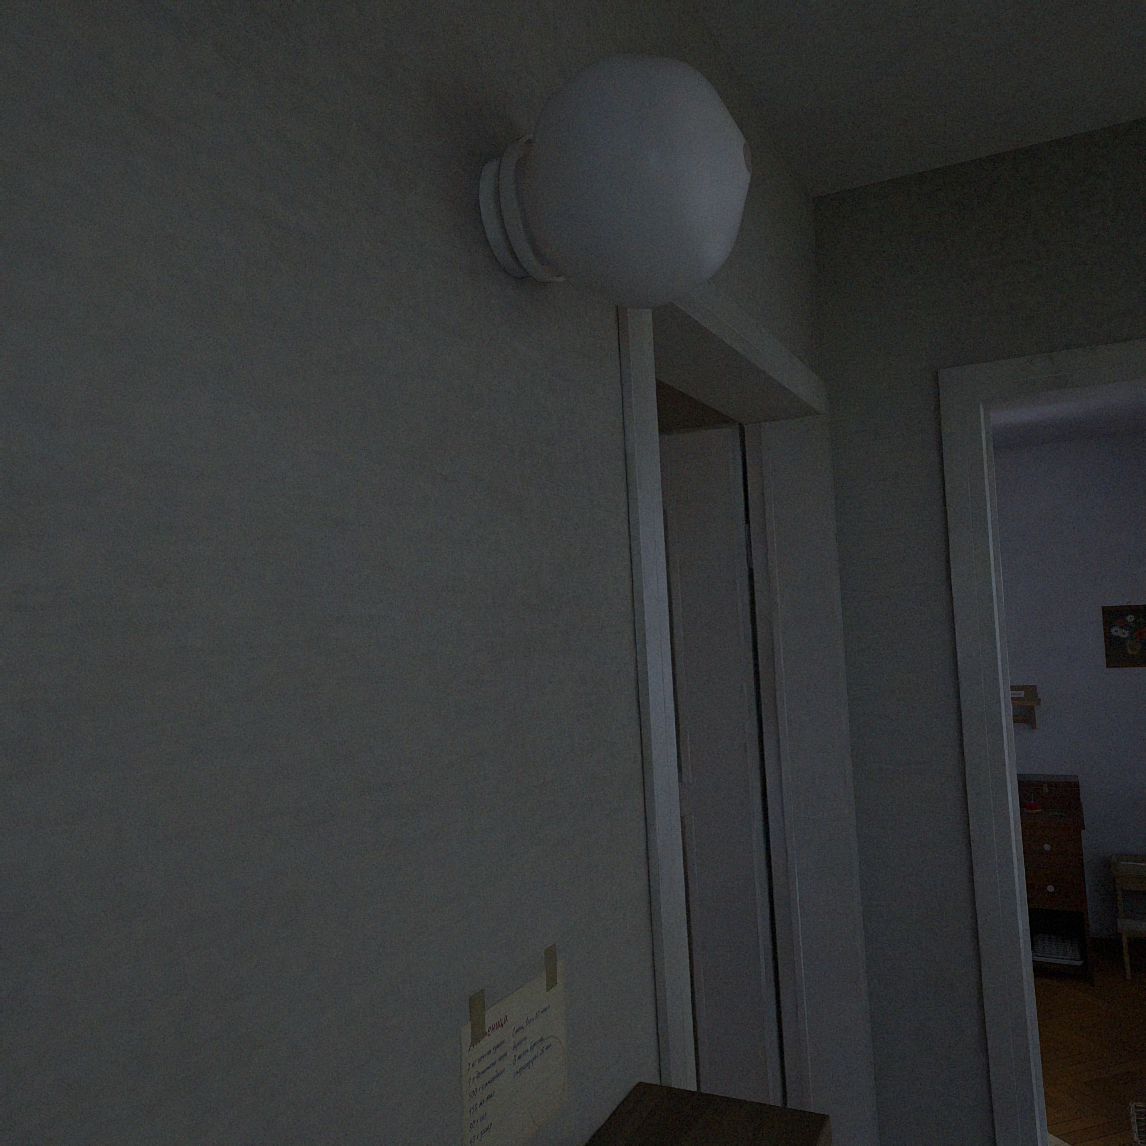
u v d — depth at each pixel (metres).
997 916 1.722
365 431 0.598
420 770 0.626
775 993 1.832
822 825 1.777
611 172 0.653
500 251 0.751
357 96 0.614
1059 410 4.293
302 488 0.544
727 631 1.840
